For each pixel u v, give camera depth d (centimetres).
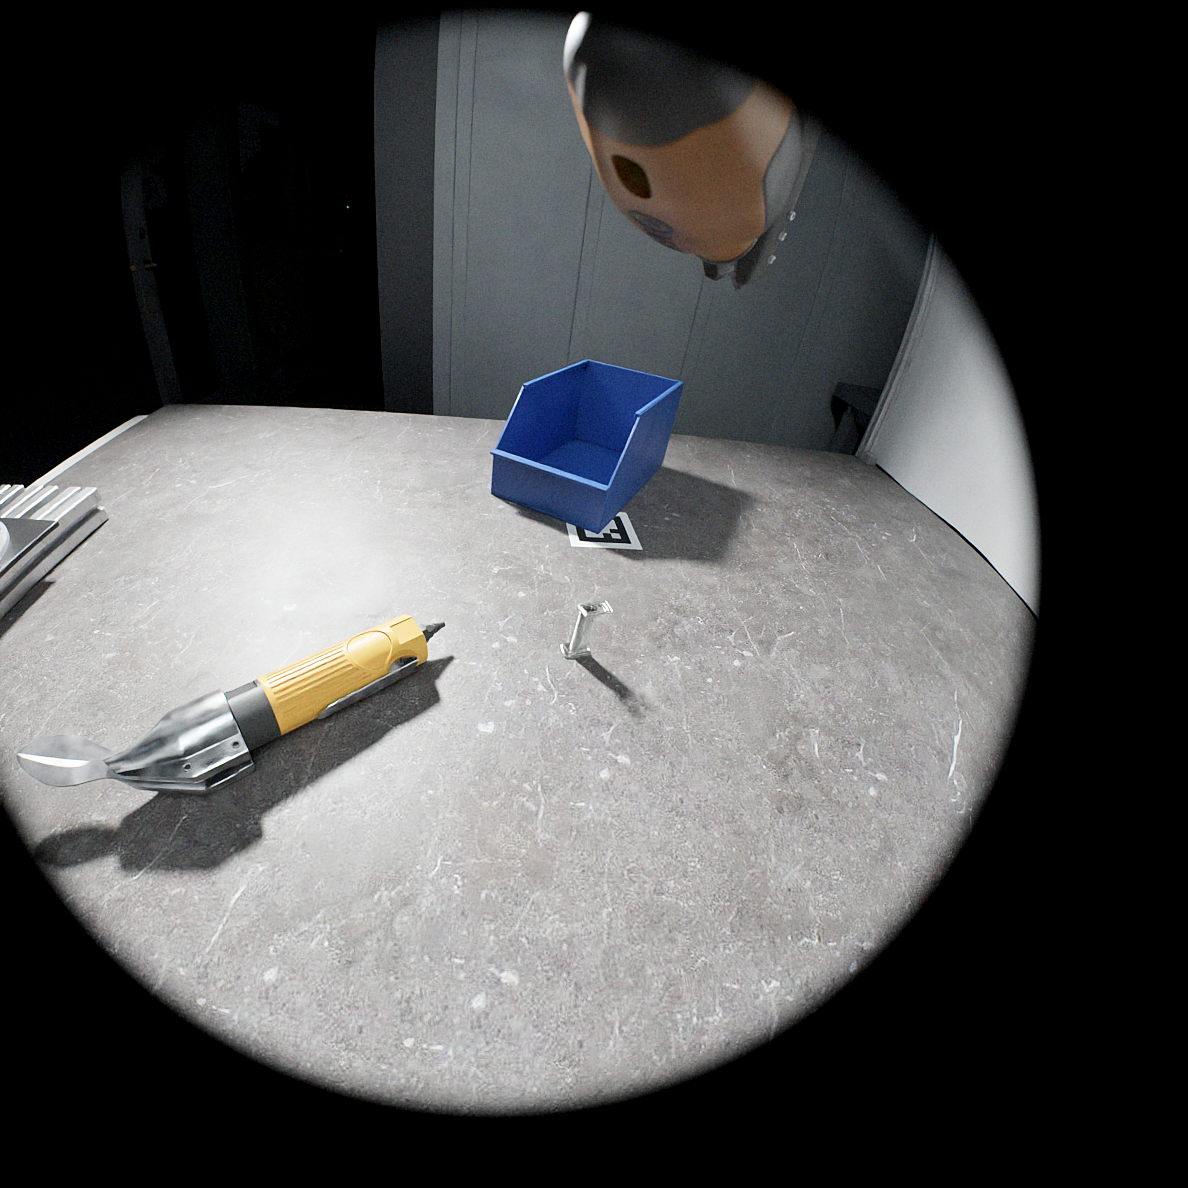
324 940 21.8
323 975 20.5
